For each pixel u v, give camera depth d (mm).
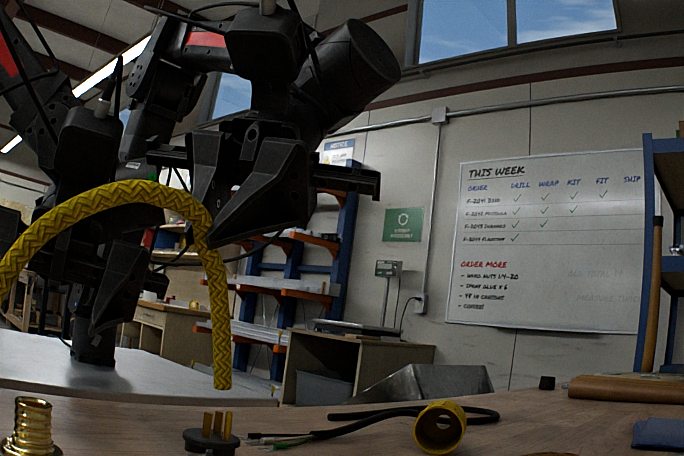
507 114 2999
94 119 350
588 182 2559
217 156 338
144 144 628
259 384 3342
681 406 725
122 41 6319
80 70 7222
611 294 2346
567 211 2612
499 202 2905
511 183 2877
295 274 3812
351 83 391
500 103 3046
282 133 356
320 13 4446
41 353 584
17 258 221
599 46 2651
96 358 637
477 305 2854
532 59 2953
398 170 3467
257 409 539
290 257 3805
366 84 391
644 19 2457
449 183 3177
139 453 301
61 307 7259
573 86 2730
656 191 2279
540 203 2730
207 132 345
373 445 442
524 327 2575
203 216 293
